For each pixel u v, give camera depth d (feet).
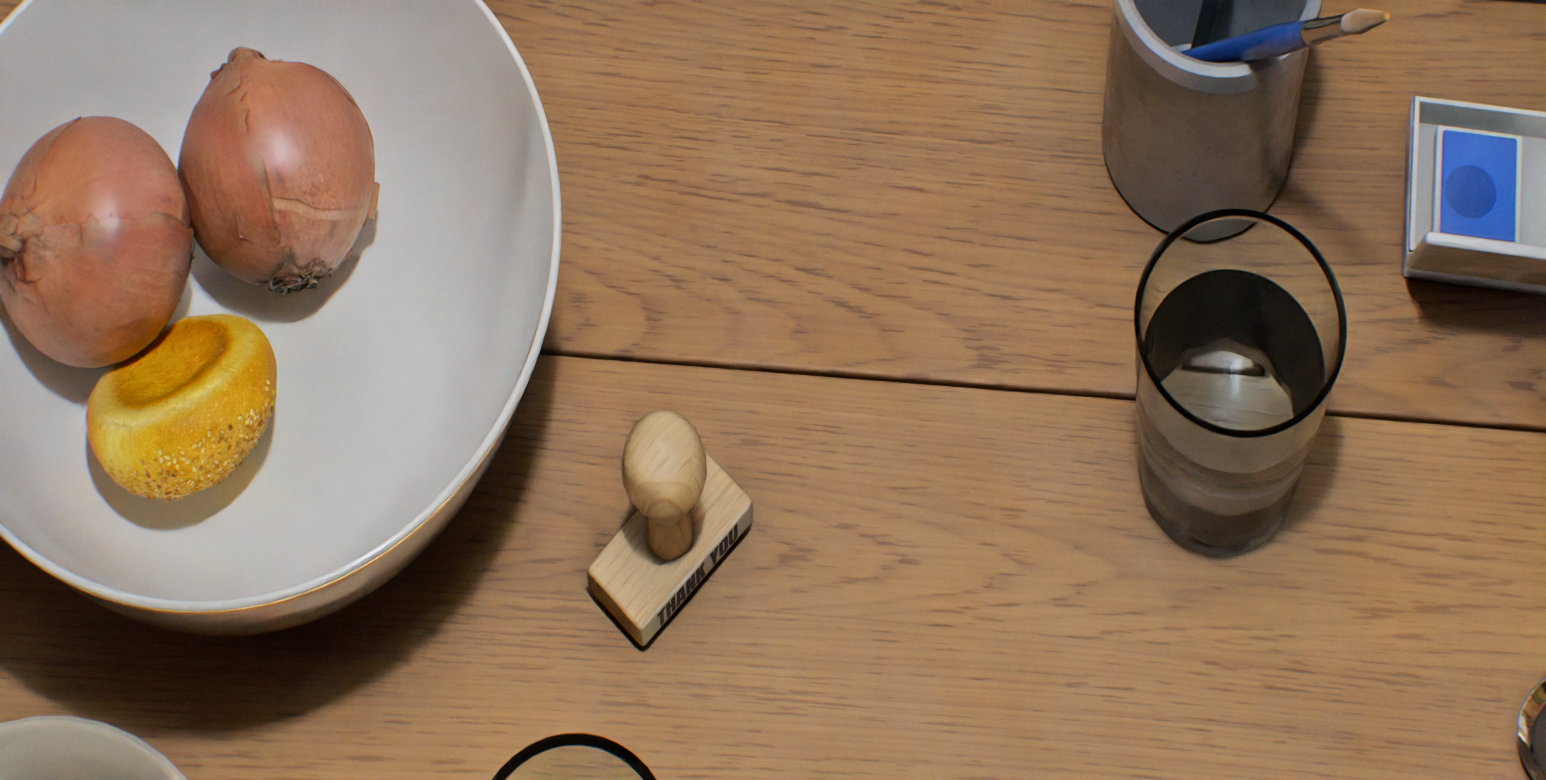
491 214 4.046
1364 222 4.202
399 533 3.667
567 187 4.254
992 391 4.115
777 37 4.342
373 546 3.944
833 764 3.910
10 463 3.916
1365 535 4.018
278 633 4.000
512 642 3.987
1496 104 4.271
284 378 4.080
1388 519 4.026
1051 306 4.162
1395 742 3.904
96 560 3.903
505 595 4.013
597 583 3.956
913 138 4.272
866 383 4.123
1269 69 3.932
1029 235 4.206
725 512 3.985
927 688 3.948
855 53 4.329
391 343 4.088
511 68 3.942
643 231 4.223
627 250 4.212
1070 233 4.206
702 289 4.185
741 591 4.008
